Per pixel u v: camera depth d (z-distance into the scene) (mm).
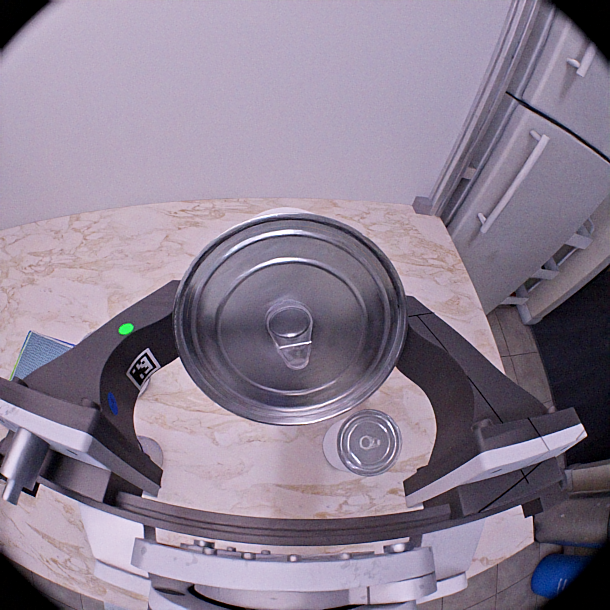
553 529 660
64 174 481
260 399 102
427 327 92
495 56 314
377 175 610
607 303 1699
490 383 71
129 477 53
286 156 555
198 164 546
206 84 393
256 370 97
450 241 636
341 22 310
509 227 735
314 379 100
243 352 94
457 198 743
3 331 397
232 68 374
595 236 888
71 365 63
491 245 817
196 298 85
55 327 424
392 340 96
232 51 346
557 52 254
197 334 90
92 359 66
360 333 94
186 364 90
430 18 285
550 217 675
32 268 490
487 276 984
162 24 275
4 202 478
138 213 599
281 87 418
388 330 94
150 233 566
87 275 494
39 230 556
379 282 87
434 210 661
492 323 1439
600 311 1625
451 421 75
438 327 92
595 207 597
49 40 214
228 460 354
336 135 516
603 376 1280
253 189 626
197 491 324
